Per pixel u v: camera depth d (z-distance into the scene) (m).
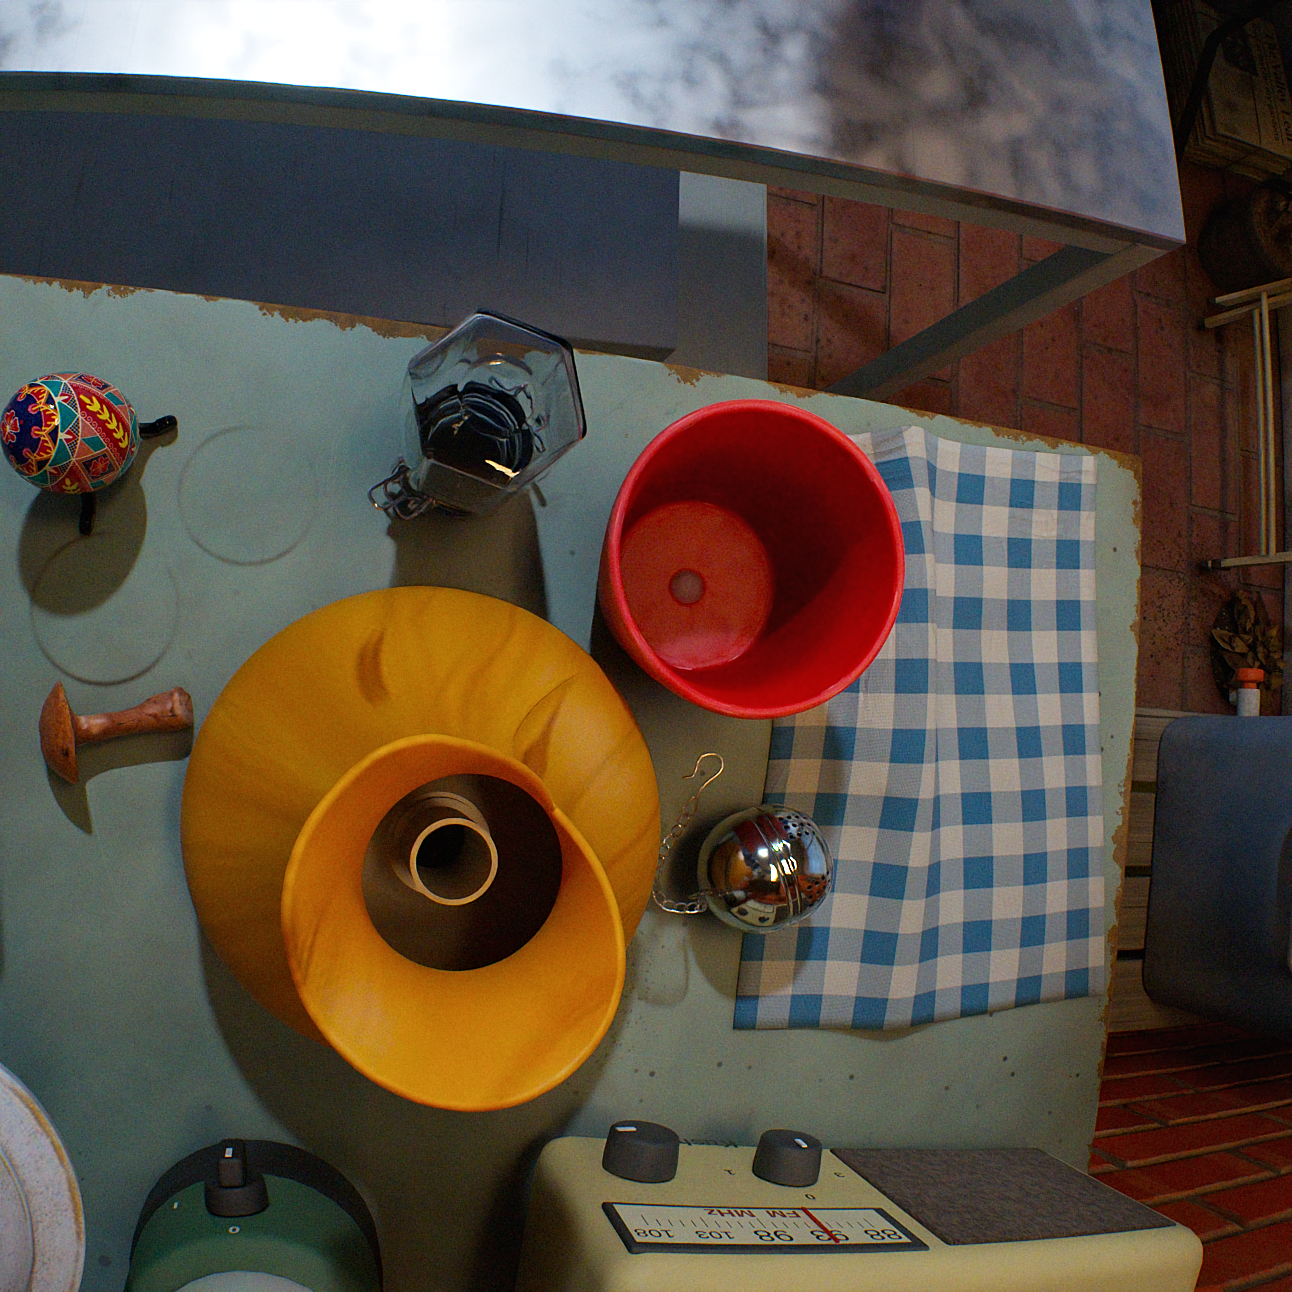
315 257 0.977
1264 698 1.597
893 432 0.493
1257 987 0.906
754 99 0.523
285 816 0.316
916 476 0.488
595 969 0.256
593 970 0.256
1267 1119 0.857
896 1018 0.478
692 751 0.472
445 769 0.257
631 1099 0.453
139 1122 0.399
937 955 0.491
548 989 0.260
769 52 0.528
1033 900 0.503
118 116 0.935
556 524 0.463
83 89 0.450
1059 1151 0.507
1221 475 1.640
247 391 0.434
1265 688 1.592
